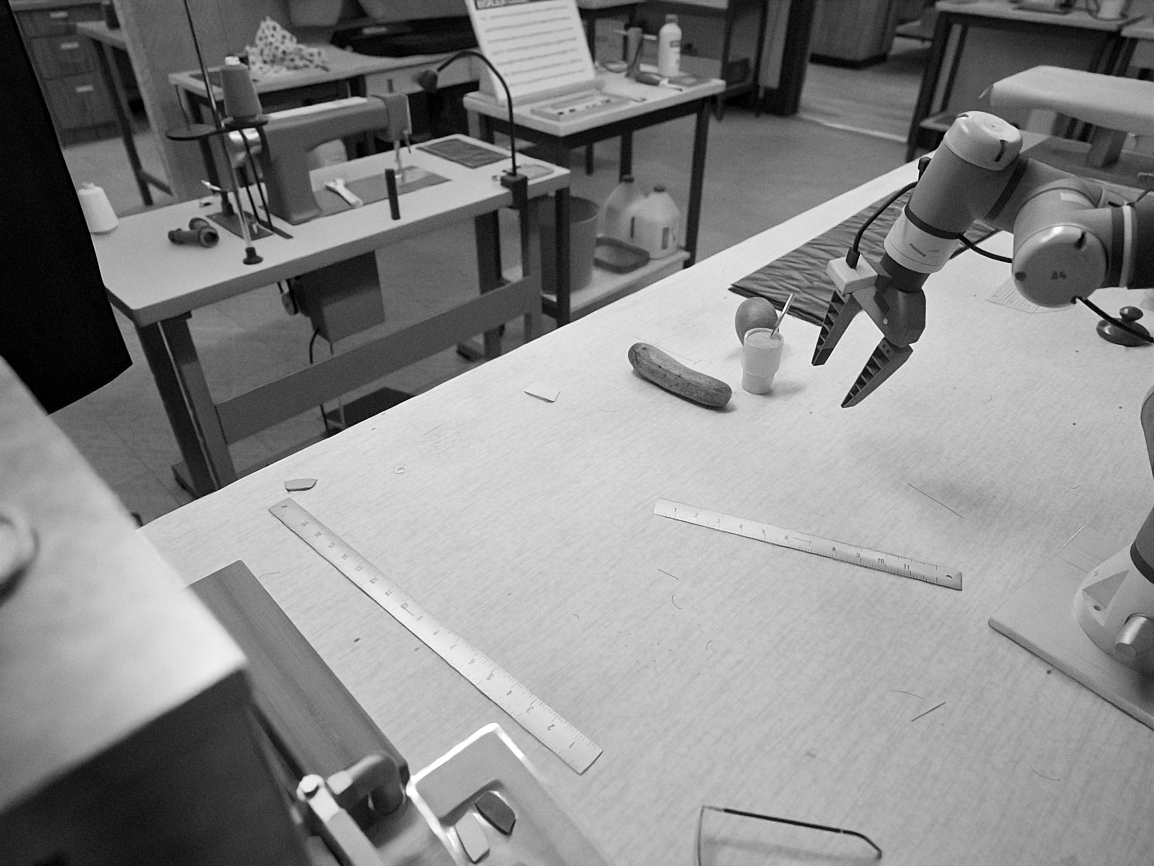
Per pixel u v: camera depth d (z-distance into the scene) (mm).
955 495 930
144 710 225
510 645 749
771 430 1032
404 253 3637
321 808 489
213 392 2690
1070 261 595
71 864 228
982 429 1038
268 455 2411
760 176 4544
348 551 847
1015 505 916
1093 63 3883
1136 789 637
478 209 2061
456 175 2211
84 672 236
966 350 1204
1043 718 689
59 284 1028
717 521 888
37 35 4562
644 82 2674
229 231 1874
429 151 2377
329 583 812
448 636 755
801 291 1341
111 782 224
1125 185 1812
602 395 1097
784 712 692
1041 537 873
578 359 1175
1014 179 691
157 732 228
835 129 5339
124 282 1648
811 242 1517
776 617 779
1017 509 911
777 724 683
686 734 674
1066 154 1942
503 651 744
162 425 2534
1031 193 688
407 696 703
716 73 5371
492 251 2550
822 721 685
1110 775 647
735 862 588
